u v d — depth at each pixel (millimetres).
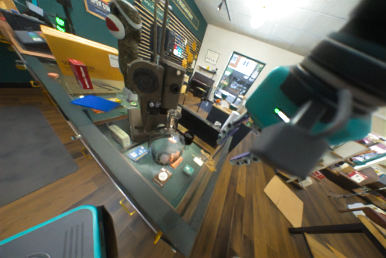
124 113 732
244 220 1066
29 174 691
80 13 1318
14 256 361
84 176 830
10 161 699
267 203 1372
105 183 855
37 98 1242
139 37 330
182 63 3648
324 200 1994
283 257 909
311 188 2183
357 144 1303
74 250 431
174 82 264
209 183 298
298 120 52
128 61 384
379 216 1443
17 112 995
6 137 797
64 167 814
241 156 172
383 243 594
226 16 2618
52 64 533
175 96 295
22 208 569
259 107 96
